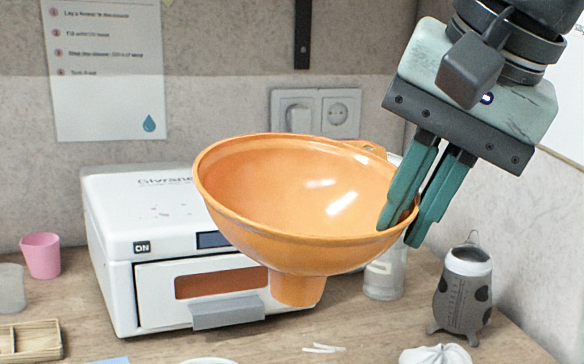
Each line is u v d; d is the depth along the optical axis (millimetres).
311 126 1182
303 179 546
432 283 1129
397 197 474
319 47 1134
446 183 465
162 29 1017
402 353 922
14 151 1006
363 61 1179
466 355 922
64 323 925
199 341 923
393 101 430
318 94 1161
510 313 1086
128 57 1013
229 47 1071
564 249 954
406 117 434
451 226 1194
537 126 428
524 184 1006
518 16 393
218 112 1111
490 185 1078
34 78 974
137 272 850
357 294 1073
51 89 988
